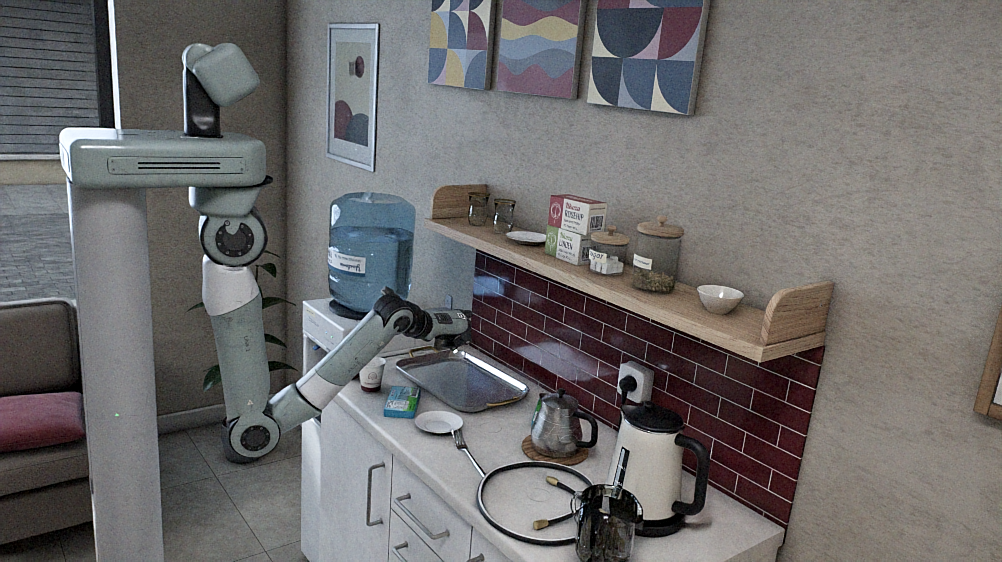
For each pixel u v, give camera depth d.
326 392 1.559
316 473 2.516
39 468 2.427
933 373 1.280
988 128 1.176
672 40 1.624
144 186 1.241
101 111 3.124
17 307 2.777
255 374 1.487
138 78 3.067
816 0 1.379
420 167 2.560
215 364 3.585
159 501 1.470
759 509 1.583
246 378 1.478
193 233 3.362
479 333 2.360
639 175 1.768
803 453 1.495
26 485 2.416
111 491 1.388
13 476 2.386
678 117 1.659
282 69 3.407
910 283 1.295
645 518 1.471
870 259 1.347
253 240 1.392
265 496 3.081
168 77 3.133
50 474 2.452
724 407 1.629
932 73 1.233
